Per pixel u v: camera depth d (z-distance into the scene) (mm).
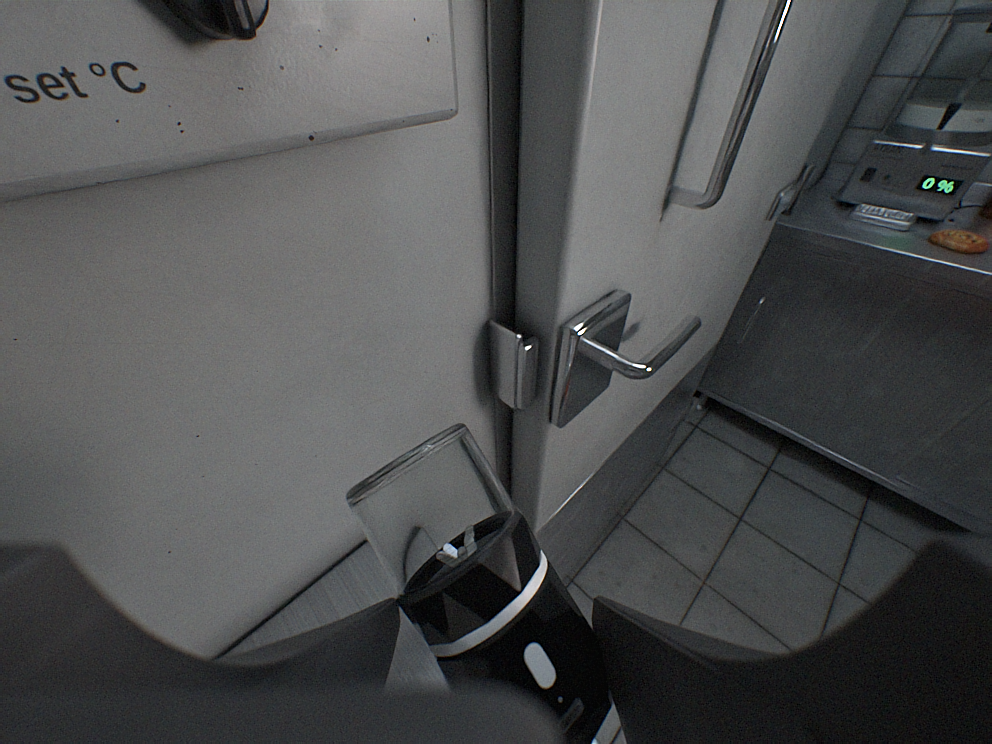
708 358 1175
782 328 1331
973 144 1048
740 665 55
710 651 66
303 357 298
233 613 376
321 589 428
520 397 461
